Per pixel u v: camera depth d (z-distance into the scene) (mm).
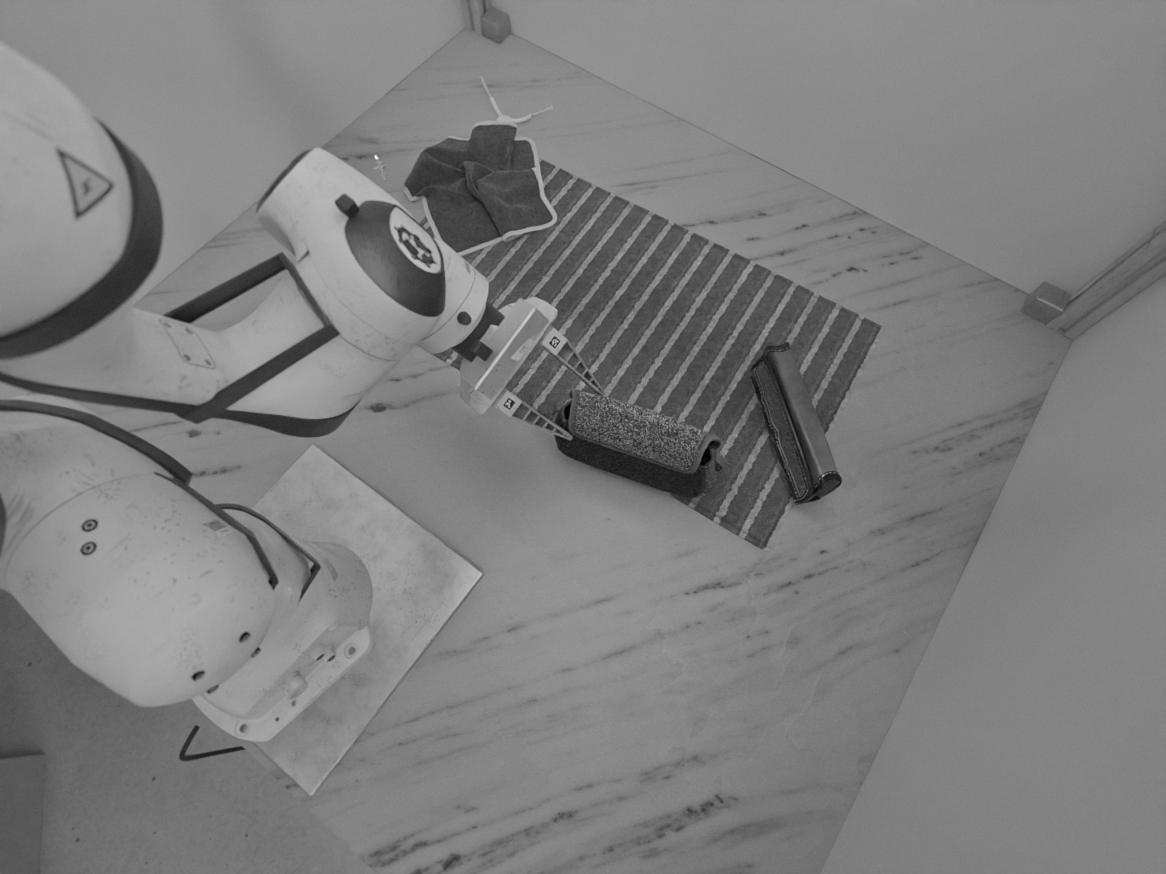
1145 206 724
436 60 1086
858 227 947
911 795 564
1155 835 338
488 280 900
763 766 662
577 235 933
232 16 780
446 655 704
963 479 790
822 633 715
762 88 902
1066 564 563
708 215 954
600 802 648
